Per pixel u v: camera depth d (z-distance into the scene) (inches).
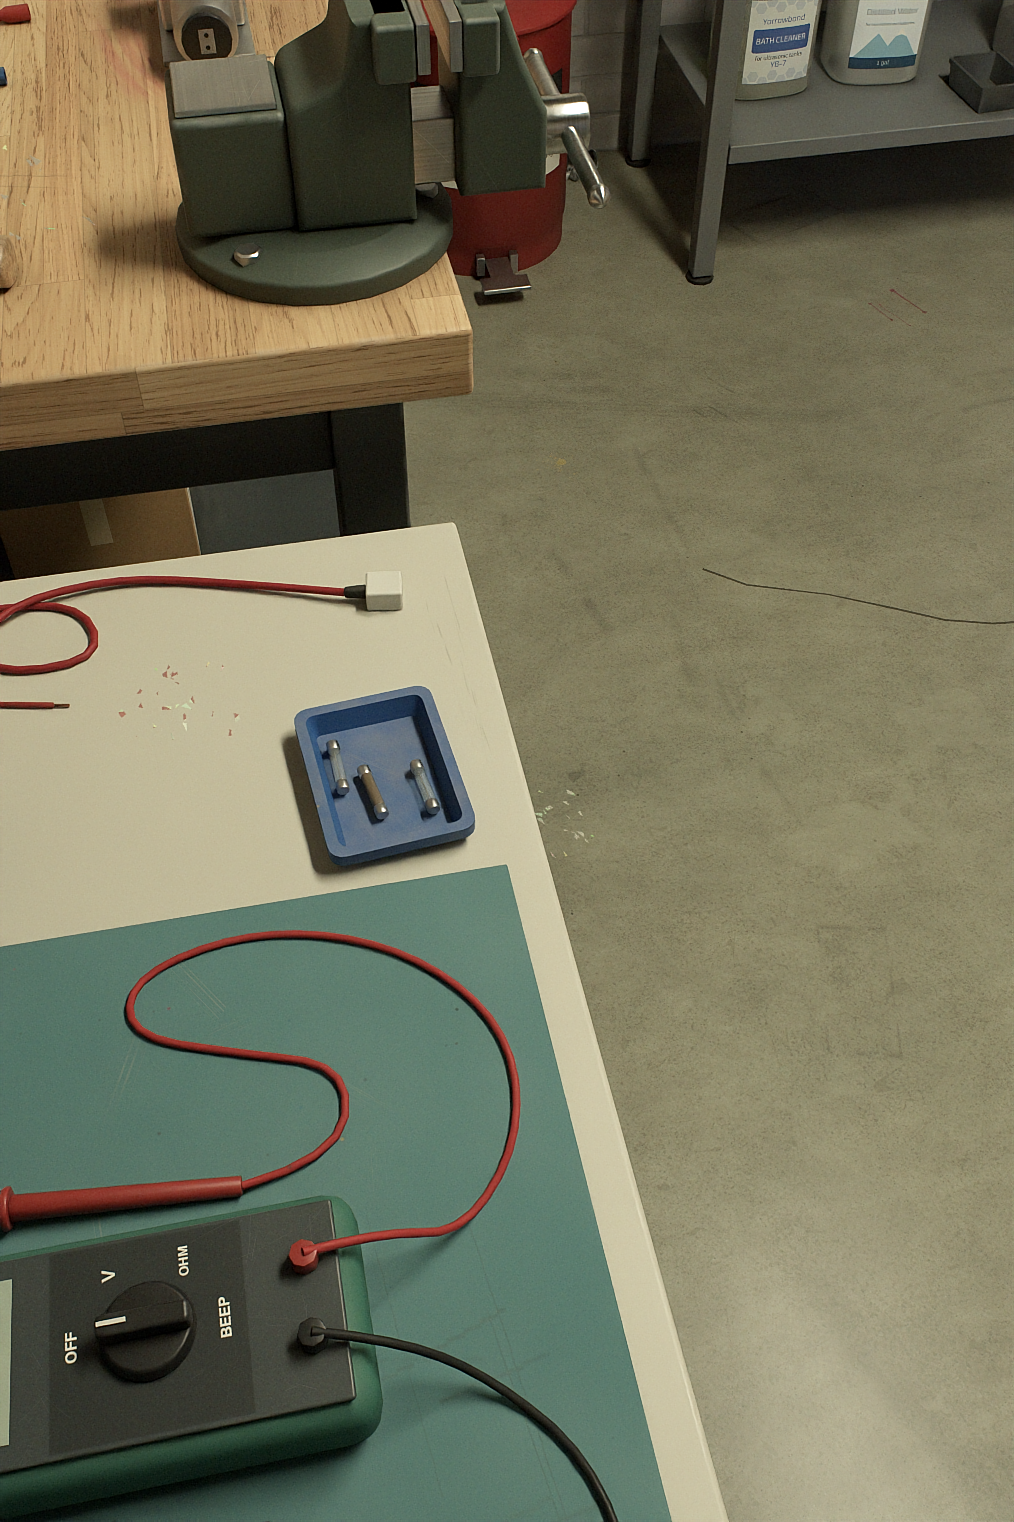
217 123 30.28
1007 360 91.07
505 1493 19.83
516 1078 23.77
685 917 63.78
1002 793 68.32
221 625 30.96
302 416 33.93
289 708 29.40
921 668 73.63
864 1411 50.36
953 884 64.91
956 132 92.04
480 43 29.42
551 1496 19.81
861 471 83.92
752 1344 51.85
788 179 105.84
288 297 31.72
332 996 24.93
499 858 26.94
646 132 105.21
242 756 28.57
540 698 72.32
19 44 40.39
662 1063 59.13
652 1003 60.96
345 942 25.65
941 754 69.89
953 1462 49.29
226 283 32.01
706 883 64.97
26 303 31.96
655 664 73.84
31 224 34.13
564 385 89.41
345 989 25.02
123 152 36.38
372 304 31.91
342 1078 23.92
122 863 26.88
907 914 63.86
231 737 28.89
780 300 95.51
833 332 93.10
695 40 99.45
